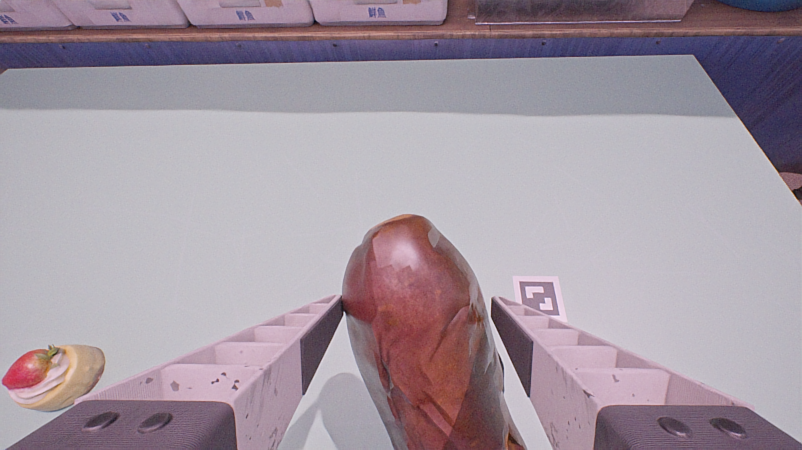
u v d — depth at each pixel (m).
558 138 0.597
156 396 0.073
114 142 0.660
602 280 0.446
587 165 0.559
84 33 0.939
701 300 0.424
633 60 0.713
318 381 0.397
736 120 0.597
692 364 0.385
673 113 0.616
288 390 0.086
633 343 0.401
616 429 0.056
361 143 0.619
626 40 0.806
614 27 0.803
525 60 0.736
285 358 0.083
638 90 0.658
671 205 0.506
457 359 0.124
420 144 0.609
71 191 0.592
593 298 0.434
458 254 0.139
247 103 0.706
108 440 0.050
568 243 0.480
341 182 0.568
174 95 0.737
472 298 0.132
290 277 0.475
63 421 0.054
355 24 0.871
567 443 0.072
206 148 0.635
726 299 0.423
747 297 0.423
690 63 0.697
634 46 0.817
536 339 0.093
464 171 0.567
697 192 0.516
